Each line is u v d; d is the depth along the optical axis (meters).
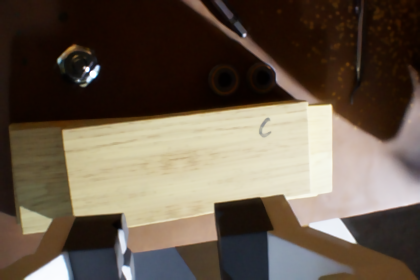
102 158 0.376
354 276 0.062
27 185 0.378
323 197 0.515
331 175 0.514
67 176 0.369
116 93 0.429
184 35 0.441
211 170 0.407
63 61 0.327
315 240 0.074
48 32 0.402
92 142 0.372
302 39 0.481
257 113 0.414
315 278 0.072
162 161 0.393
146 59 0.433
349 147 0.517
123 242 0.091
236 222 0.084
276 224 0.082
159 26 0.433
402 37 0.522
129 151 0.383
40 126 0.382
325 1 0.484
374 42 0.510
